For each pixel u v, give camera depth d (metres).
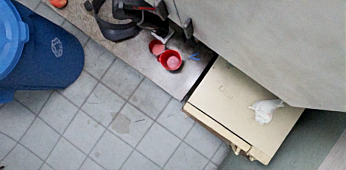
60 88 1.959
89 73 2.079
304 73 0.366
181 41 1.217
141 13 0.930
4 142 2.057
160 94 2.088
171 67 1.206
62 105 2.071
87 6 1.180
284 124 0.988
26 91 2.066
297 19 0.242
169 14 0.610
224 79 0.986
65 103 2.072
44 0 1.206
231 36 0.436
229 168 1.751
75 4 1.209
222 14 0.366
